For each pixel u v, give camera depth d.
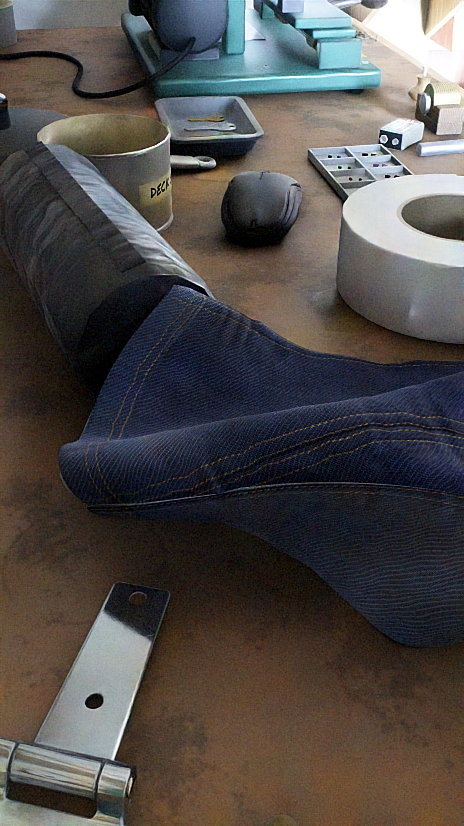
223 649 0.351
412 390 0.380
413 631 0.341
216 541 0.402
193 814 0.295
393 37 1.412
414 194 0.609
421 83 0.971
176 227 0.691
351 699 0.333
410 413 0.367
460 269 0.517
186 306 0.452
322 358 0.518
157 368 0.462
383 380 0.507
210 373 0.478
